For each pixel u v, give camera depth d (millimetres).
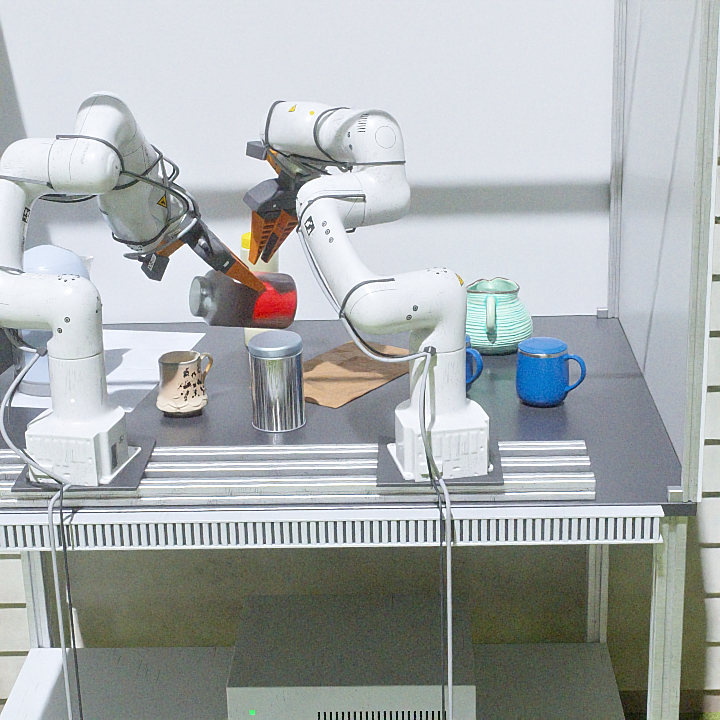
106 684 3046
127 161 2282
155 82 2856
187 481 2195
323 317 2994
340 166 2373
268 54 2833
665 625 2233
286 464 2246
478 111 2855
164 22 2820
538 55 2819
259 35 2822
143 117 2878
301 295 2980
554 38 2808
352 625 2749
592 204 2906
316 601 2838
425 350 2131
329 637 2710
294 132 2309
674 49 2270
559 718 2884
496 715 2900
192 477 2243
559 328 2905
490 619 3252
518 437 2395
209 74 2848
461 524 2141
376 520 2138
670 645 2242
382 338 2878
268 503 2182
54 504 2192
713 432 3100
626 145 2801
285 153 2437
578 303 2969
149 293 2988
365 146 2214
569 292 2963
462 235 2933
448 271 2139
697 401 2101
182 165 2905
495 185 2899
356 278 2092
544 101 2846
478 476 2165
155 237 2390
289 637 2714
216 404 2571
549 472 2224
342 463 2243
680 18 2215
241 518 2149
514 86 2839
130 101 2869
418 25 2808
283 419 2438
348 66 2836
